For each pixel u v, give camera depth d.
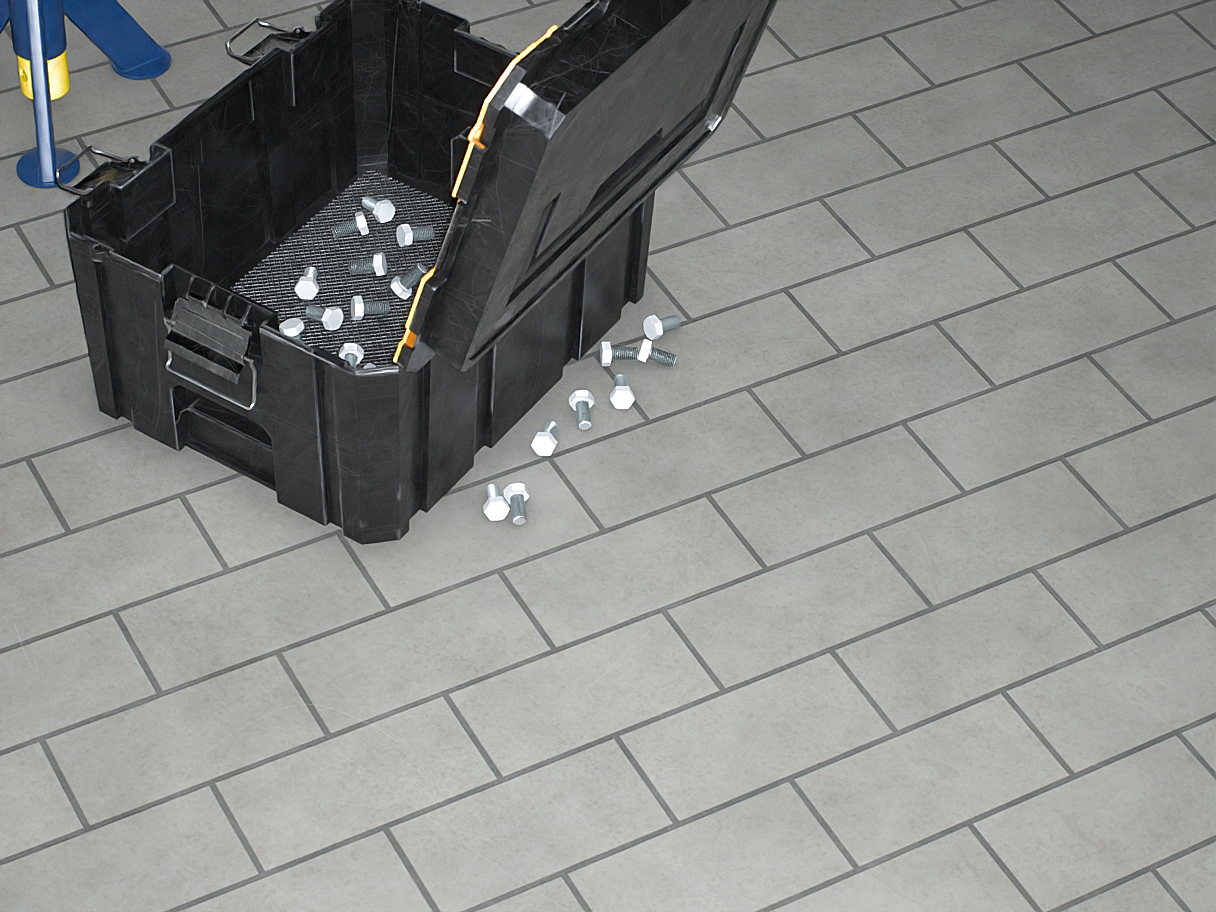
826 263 2.673
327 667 2.285
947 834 2.184
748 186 2.753
